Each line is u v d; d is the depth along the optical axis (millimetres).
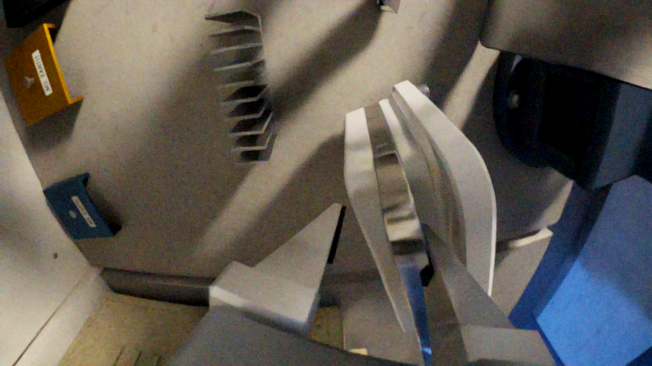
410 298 75
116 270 327
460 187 67
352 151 119
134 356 208
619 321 792
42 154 236
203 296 298
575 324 1152
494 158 188
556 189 194
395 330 302
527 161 169
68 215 245
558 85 122
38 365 173
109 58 185
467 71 164
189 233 250
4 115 213
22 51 168
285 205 223
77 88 198
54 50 170
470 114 176
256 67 174
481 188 64
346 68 174
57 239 265
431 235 84
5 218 197
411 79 172
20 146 233
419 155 92
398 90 148
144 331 244
